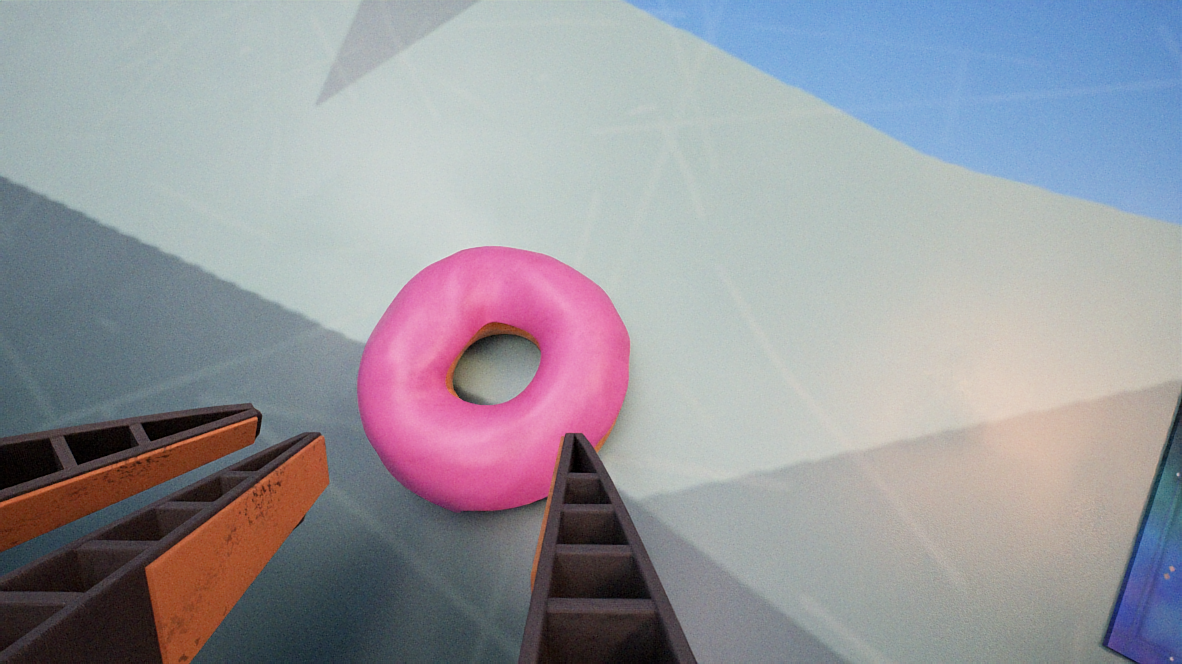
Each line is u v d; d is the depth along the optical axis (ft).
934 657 0.756
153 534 0.408
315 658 0.801
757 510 0.820
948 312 0.883
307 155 1.032
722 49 1.043
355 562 0.833
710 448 0.848
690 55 1.043
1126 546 0.779
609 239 0.951
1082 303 0.875
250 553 0.438
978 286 0.892
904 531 0.801
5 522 0.496
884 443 0.835
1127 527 0.786
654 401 0.872
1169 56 0.984
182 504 0.413
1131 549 0.778
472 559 0.825
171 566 0.359
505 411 0.765
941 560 0.788
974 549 0.789
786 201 0.951
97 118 1.083
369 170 1.016
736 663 0.768
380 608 0.814
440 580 0.819
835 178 0.958
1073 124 0.959
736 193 0.961
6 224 1.030
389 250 0.970
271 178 1.023
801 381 0.867
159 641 0.353
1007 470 0.815
